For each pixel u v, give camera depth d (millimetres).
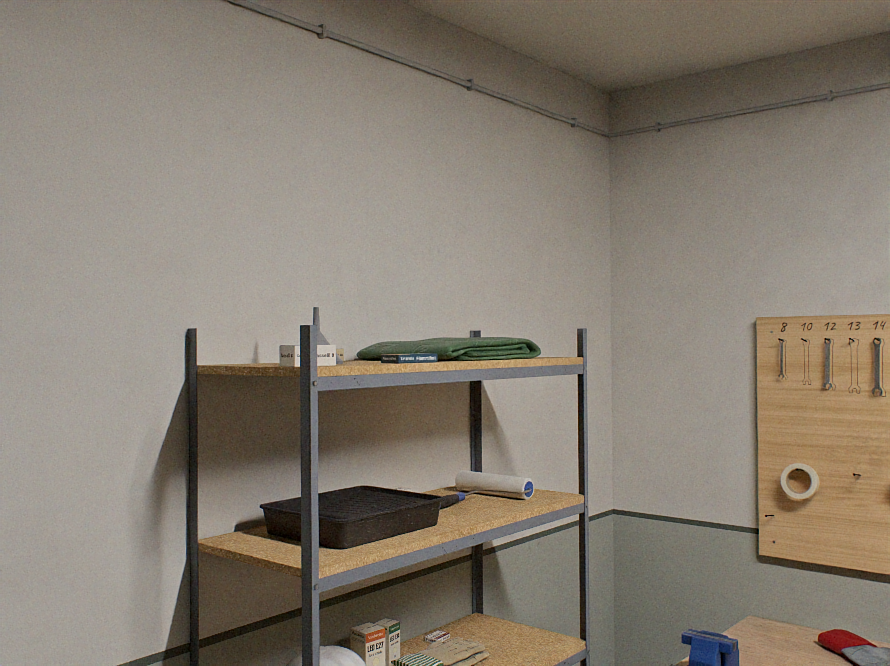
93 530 1681
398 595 2346
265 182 2014
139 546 1756
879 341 2631
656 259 3149
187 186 1852
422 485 2428
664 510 3128
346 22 2221
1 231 1554
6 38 1565
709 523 3017
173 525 1817
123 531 1729
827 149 2762
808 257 2800
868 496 2650
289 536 1848
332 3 2184
